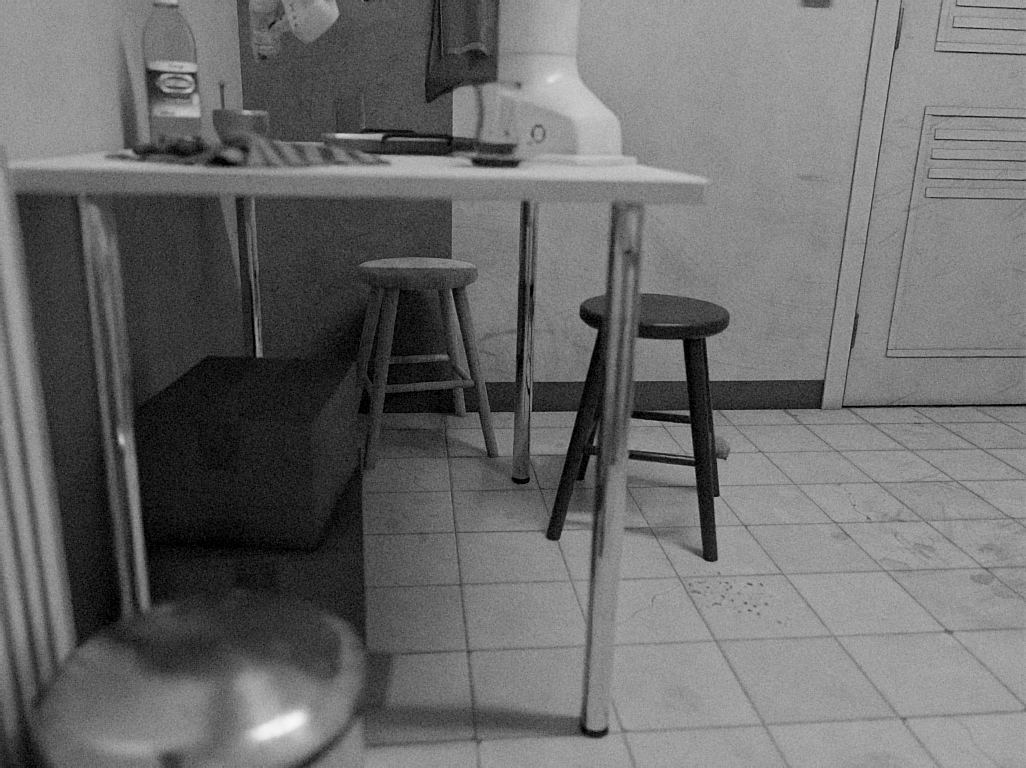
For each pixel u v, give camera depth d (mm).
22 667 687
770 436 2294
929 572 1609
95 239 899
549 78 1152
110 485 979
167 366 1461
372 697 673
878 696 1252
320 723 633
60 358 1020
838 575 1589
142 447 1095
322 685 657
